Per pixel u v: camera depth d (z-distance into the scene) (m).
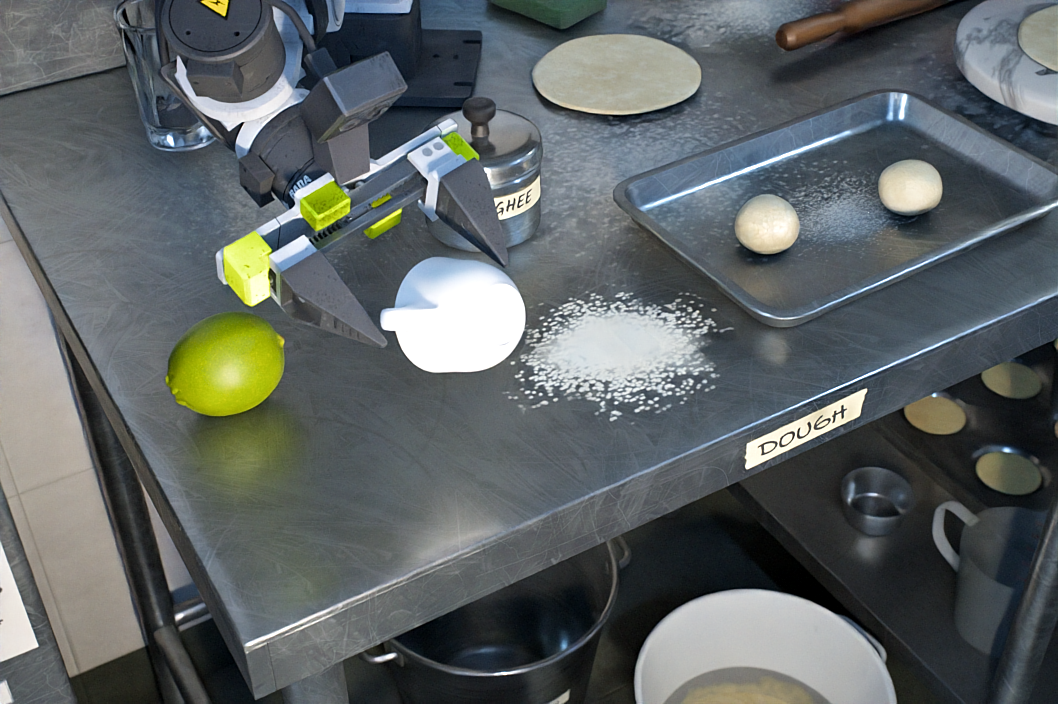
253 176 0.745
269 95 0.732
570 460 0.793
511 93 1.150
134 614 1.607
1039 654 1.337
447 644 1.728
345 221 0.751
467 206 0.746
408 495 0.771
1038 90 1.062
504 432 0.813
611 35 1.219
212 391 0.790
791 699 1.570
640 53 1.190
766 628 1.533
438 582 0.741
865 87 1.153
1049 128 1.095
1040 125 1.099
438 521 0.755
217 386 0.789
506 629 1.742
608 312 0.904
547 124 1.107
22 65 1.142
